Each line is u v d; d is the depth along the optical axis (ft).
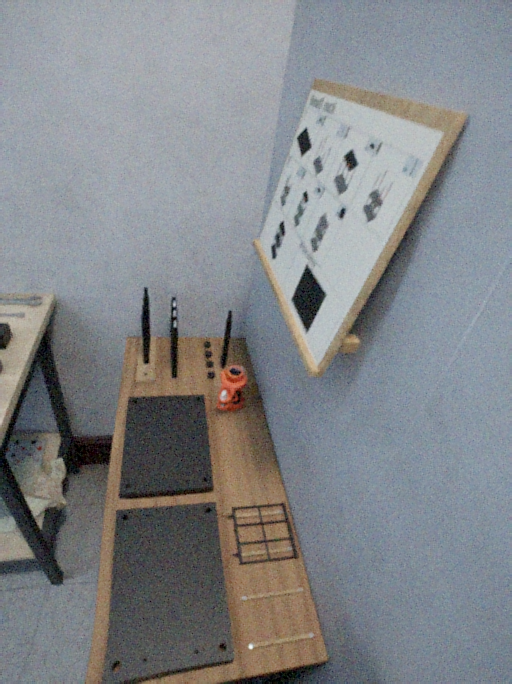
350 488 1.856
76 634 3.787
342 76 1.892
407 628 1.371
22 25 2.457
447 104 1.170
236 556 2.411
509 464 0.966
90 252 3.499
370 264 1.402
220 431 3.210
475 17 1.098
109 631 1.901
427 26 1.274
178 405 3.255
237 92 2.876
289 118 2.752
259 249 2.587
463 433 1.138
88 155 2.982
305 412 2.453
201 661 1.855
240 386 3.171
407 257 1.414
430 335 1.291
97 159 3.014
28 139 2.823
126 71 2.661
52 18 2.449
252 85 2.859
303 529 2.491
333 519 2.043
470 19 1.113
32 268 3.496
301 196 2.099
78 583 4.161
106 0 2.430
